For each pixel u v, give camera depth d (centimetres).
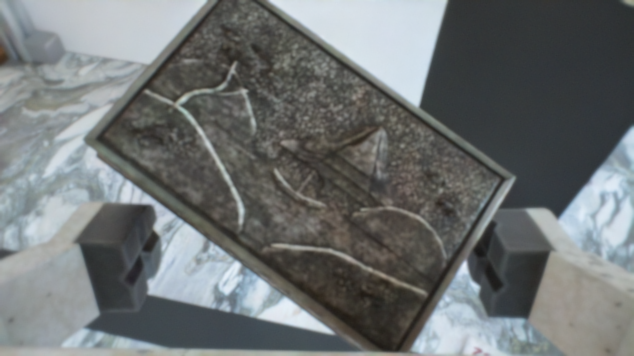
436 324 33.9
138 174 8.1
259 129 8.5
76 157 43.8
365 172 8.4
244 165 8.3
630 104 26.1
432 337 33.3
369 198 8.4
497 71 31.5
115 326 33.3
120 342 32.6
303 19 44.0
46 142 45.0
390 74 46.6
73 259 8.4
